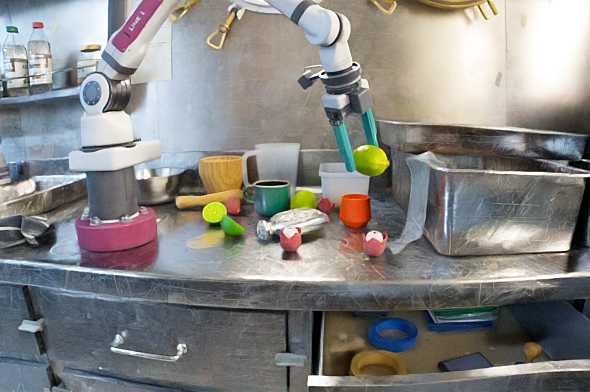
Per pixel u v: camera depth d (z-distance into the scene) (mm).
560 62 989
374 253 604
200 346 611
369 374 645
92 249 637
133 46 593
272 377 615
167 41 1076
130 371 644
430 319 801
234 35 1064
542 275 507
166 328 609
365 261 600
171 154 1145
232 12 1028
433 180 630
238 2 1028
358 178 899
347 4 1015
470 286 517
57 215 896
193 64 1094
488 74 1027
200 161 1004
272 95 1101
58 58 1114
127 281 560
